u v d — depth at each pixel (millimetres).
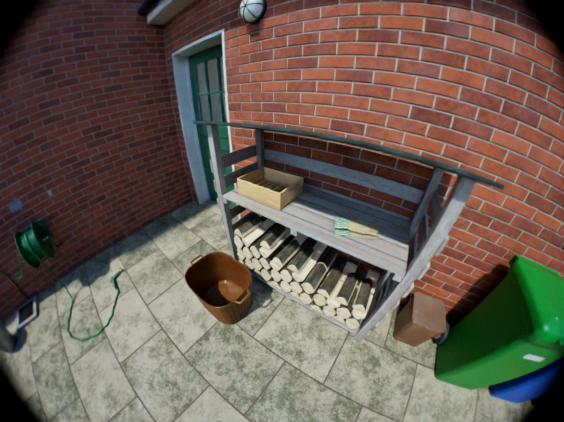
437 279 1075
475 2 317
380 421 685
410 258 893
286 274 1286
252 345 1154
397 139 886
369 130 956
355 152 1069
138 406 686
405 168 930
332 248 1438
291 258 1471
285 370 1013
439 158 790
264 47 1033
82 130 1249
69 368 706
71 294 1235
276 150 1416
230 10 984
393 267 741
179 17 1246
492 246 750
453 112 650
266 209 1118
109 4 855
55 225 1243
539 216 509
